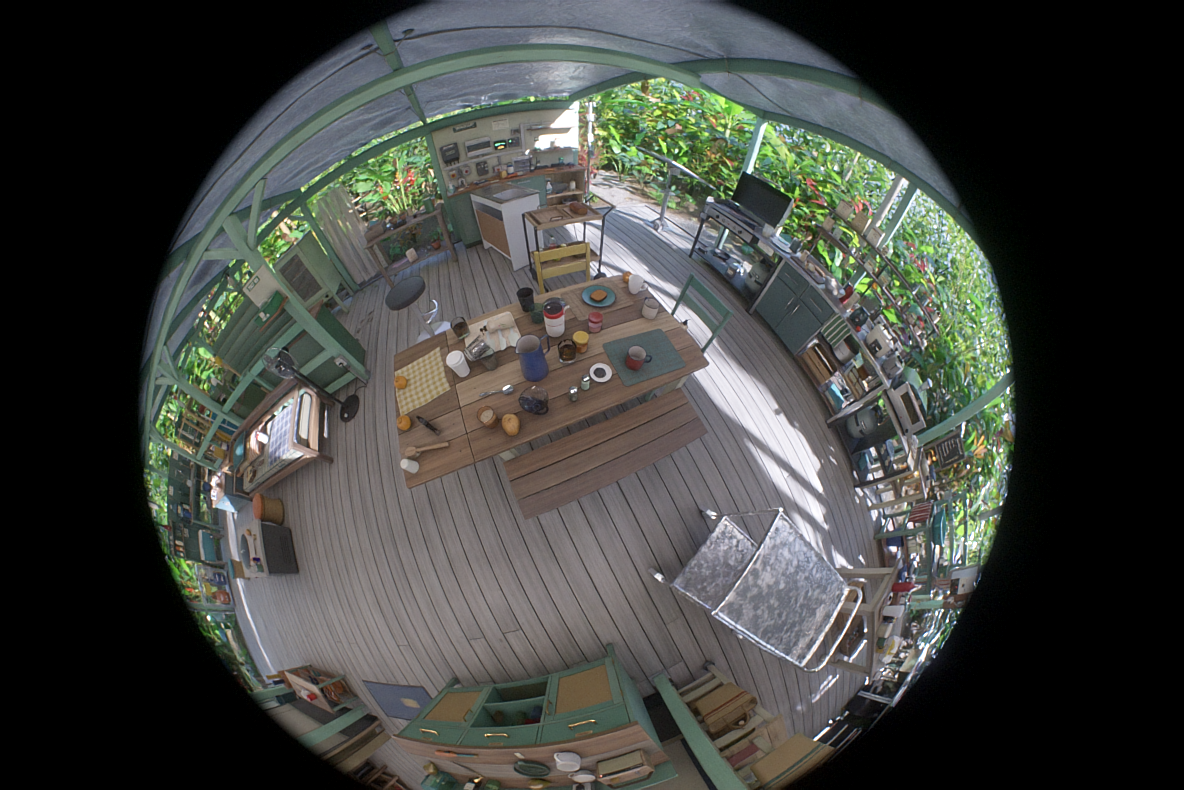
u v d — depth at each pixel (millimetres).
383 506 1502
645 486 1615
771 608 632
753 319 2325
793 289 1644
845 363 1457
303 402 1443
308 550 1209
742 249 3119
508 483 1624
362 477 1585
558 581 1352
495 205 1872
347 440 1716
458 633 1136
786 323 1903
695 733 343
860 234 809
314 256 1599
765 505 1509
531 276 2524
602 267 2595
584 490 1180
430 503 1547
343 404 1753
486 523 1504
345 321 2418
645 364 1136
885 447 1143
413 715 610
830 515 1393
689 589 1111
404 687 780
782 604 630
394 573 1285
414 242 3503
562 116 1745
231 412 901
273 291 708
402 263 2516
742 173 1623
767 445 1720
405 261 2531
